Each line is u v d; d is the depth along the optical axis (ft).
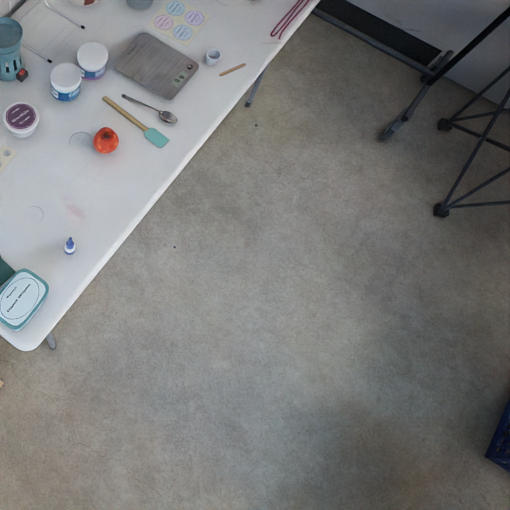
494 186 6.783
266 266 6.490
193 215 6.741
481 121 7.110
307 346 6.150
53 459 5.797
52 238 4.061
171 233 6.665
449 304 6.279
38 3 4.722
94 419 5.929
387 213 6.690
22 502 5.659
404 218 6.662
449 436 5.785
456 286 6.351
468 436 5.781
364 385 5.987
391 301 6.307
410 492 5.607
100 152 4.235
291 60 7.516
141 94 4.487
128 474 5.729
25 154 4.316
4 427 5.922
